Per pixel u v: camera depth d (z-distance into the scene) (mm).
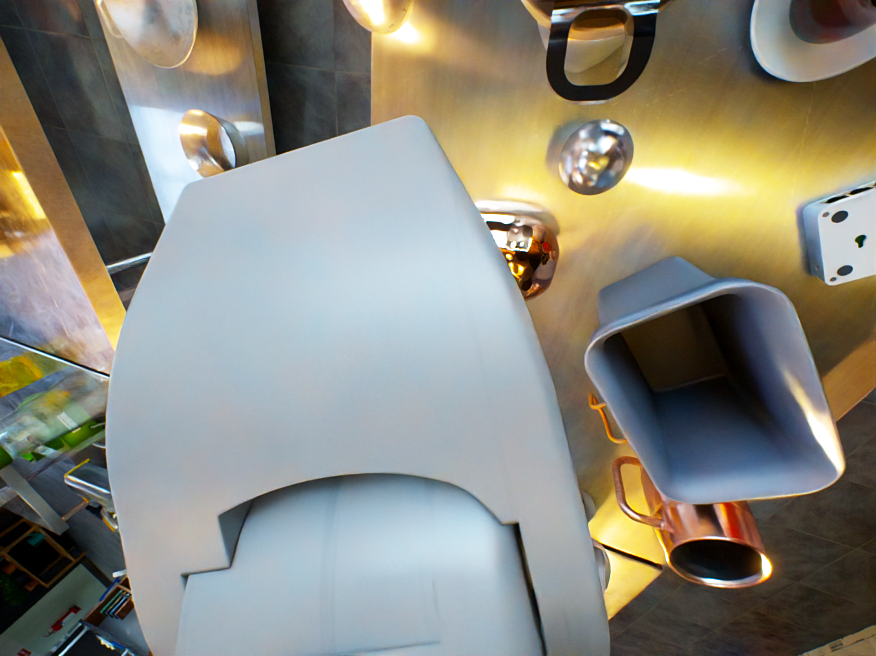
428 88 326
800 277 316
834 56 237
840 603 1557
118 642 3835
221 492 56
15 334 852
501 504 51
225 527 57
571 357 428
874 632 1553
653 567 590
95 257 671
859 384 347
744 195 298
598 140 253
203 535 56
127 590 4248
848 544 1383
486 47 298
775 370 247
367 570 52
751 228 308
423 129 67
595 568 50
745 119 273
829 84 251
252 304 58
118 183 1541
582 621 52
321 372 54
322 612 51
